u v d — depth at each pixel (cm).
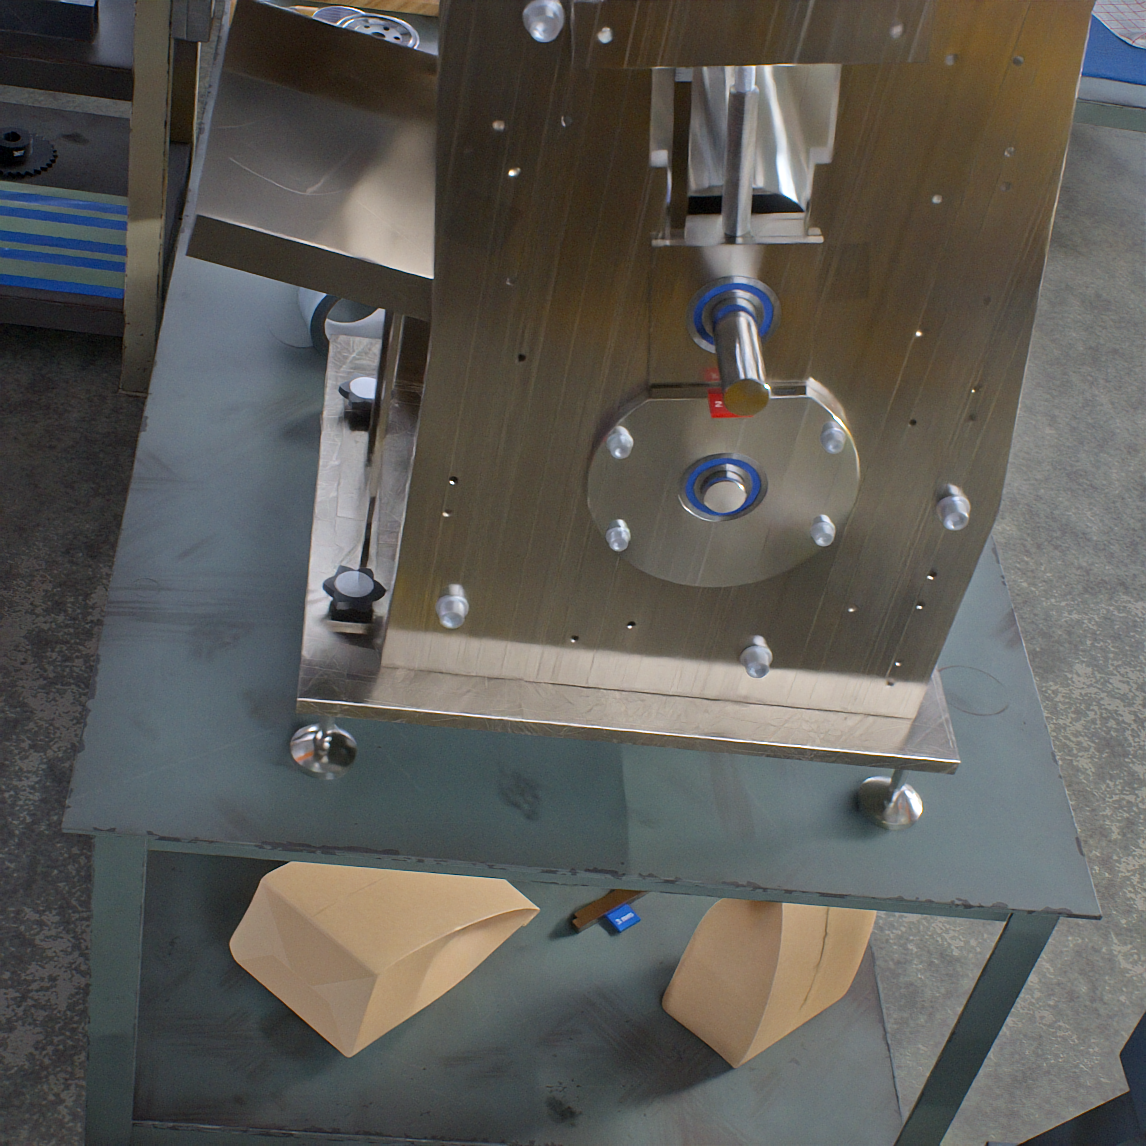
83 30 259.3
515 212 131.6
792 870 162.1
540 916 209.7
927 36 122.7
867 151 129.4
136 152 264.9
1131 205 383.3
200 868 206.9
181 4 249.6
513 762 165.7
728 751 160.3
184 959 198.3
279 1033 193.9
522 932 207.7
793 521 148.4
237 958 195.8
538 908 207.2
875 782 169.1
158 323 285.0
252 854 159.5
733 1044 198.3
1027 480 312.4
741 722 161.1
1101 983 240.1
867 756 161.2
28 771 236.5
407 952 188.1
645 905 213.1
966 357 140.5
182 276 208.2
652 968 207.1
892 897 161.8
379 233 147.2
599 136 128.0
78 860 228.2
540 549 151.1
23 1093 205.4
